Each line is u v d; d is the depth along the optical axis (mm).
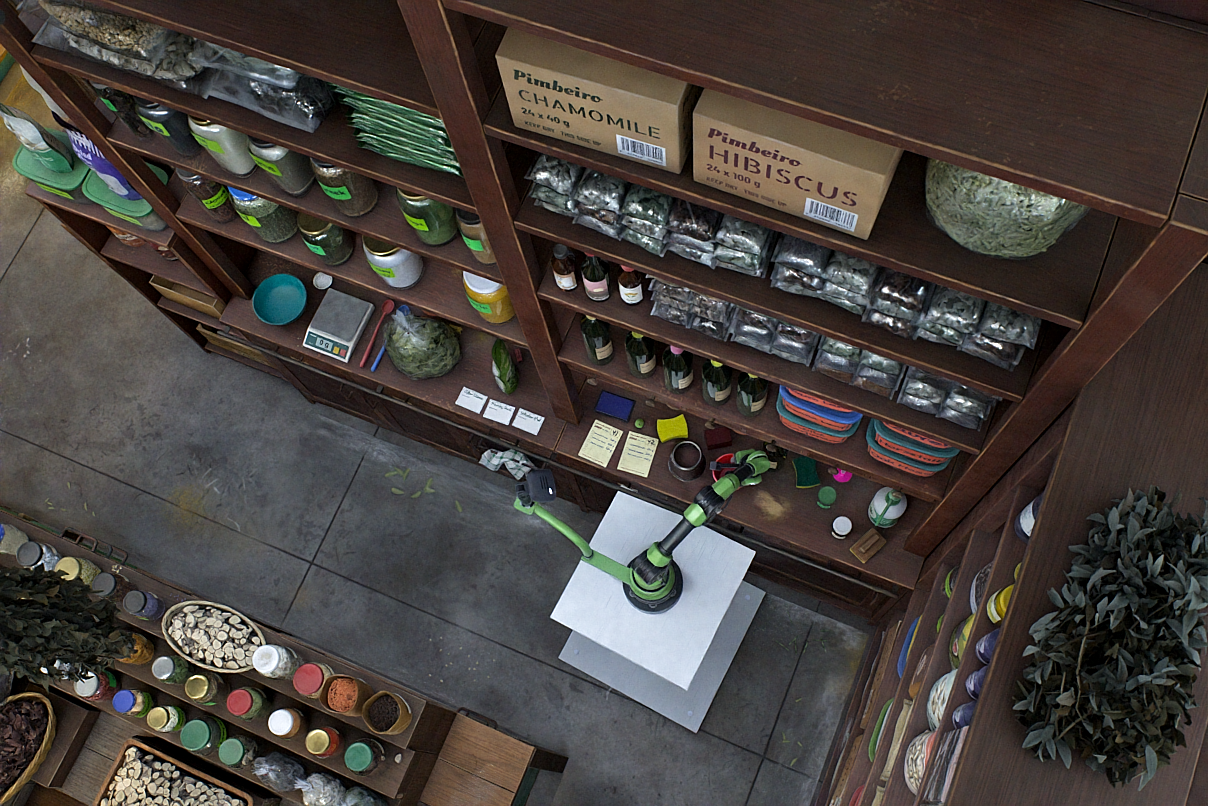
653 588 3242
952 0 1580
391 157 2373
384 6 2076
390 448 4563
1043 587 1867
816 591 4141
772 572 4173
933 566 3123
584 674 4225
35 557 3062
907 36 1569
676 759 4104
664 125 1790
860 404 2487
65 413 4738
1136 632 1715
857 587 3858
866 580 3713
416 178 2364
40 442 4708
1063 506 1904
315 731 2962
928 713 2533
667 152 1863
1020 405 2131
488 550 4400
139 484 4612
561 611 3440
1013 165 1496
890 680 3343
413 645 4314
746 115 1713
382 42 2053
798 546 3404
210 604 3042
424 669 4283
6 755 3201
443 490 4490
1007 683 1826
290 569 4448
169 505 4573
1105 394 1955
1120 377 1962
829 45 1576
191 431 4663
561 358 3018
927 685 2577
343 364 3707
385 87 2023
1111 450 1925
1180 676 1788
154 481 4610
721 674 4167
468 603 4344
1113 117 1504
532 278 2574
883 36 1573
